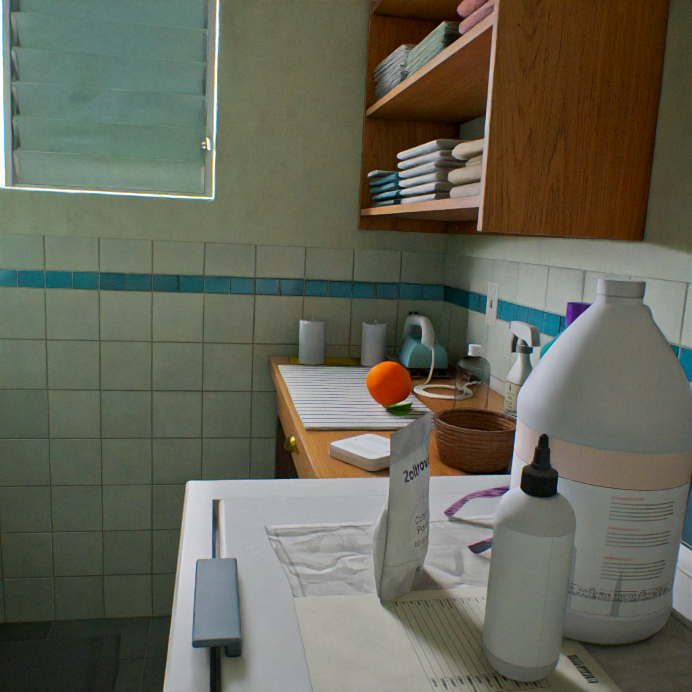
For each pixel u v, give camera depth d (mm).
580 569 553
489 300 1789
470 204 1152
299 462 1517
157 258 1983
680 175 1062
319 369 1885
